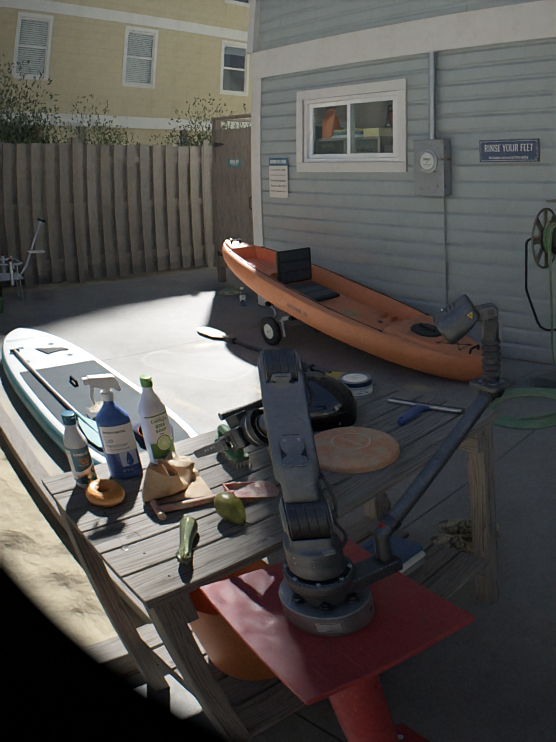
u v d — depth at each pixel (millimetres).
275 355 781
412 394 1832
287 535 698
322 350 4649
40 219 5263
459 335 959
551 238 3986
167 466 1073
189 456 1219
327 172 5504
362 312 4704
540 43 4501
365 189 5274
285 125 5827
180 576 729
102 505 864
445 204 4868
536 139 4475
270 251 5396
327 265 5507
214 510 994
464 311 966
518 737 956
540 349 4463
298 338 4943
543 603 1637
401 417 1591
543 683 1202
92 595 1189
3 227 5182
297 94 5694
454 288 4843
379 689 683
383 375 4135
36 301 4928
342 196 5410
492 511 1668
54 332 4067
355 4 5376
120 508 893
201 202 8073
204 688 649
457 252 4811
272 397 751
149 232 7204
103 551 720
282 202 5842
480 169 4718
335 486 1193
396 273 5106
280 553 1828
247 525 965
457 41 4805
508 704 1105
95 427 2275
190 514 954
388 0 5186
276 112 5875
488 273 4675
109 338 4231
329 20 5534
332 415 1509
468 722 1018
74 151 6172
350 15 5402
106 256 6536
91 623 1036
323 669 544
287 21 5833
